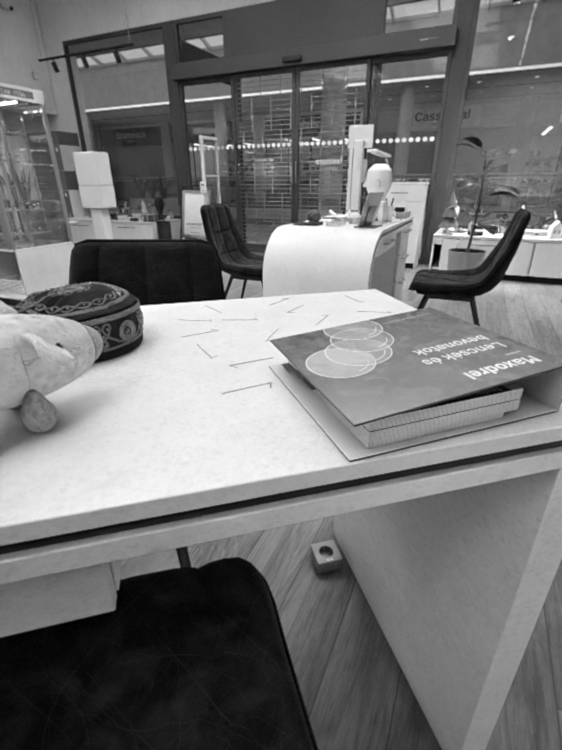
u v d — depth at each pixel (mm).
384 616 965
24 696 460
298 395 479
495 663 612
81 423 430
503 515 553
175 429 419
